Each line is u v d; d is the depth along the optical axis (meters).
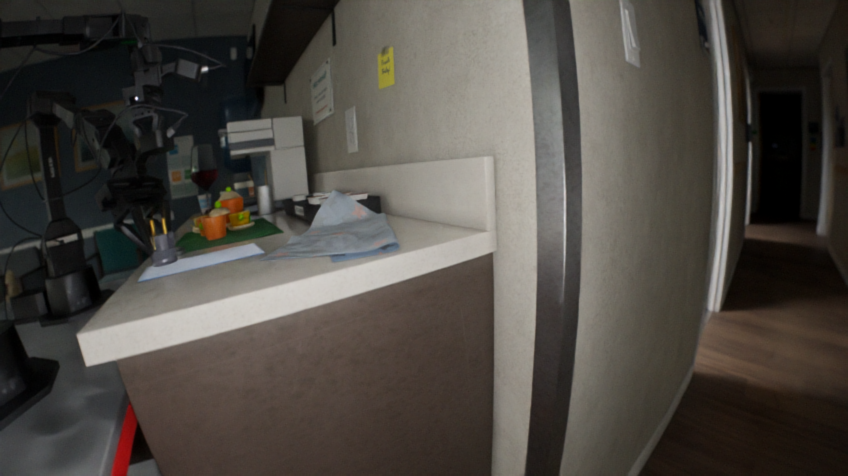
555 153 0.392
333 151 1.079
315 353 0.369
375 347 0.413
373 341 0.411
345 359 0.391
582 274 0.442
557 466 0.492
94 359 0.226
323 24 1.013
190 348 0.289
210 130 2.923
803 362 1.050
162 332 0.266
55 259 0.481
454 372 0.497
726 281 1.948
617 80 0.462
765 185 5.646
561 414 0.463
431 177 0.590
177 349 0.282
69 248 0.517
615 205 0.486
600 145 0.439
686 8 0.771
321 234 0.575
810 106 3.191
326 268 0.379
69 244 0.518
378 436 0.431
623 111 0.481
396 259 0.407
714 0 1.434
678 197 0.732
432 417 0.484
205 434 0.301
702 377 1.265
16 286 1.696
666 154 0.640
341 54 0.913
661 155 0.617
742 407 0.997
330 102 1.022
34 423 0.201
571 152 0.391
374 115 0.790
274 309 0.330
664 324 0.778
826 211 2.630
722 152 1.630
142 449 1.122
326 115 1.071
